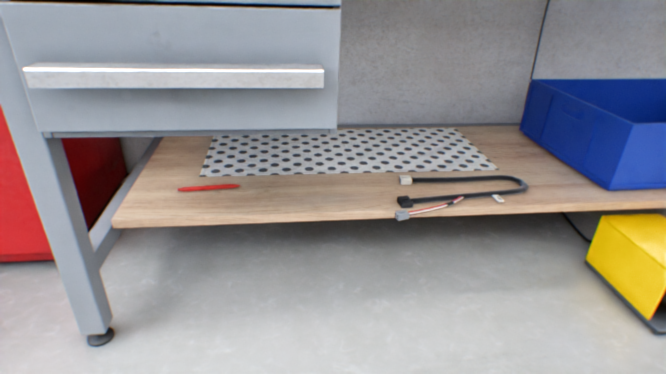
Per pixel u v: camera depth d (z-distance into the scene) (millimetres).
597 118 1022
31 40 531
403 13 1298
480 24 1342
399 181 1022
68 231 689
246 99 599
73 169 1045
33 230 941
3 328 842
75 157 1057
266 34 561
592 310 940
